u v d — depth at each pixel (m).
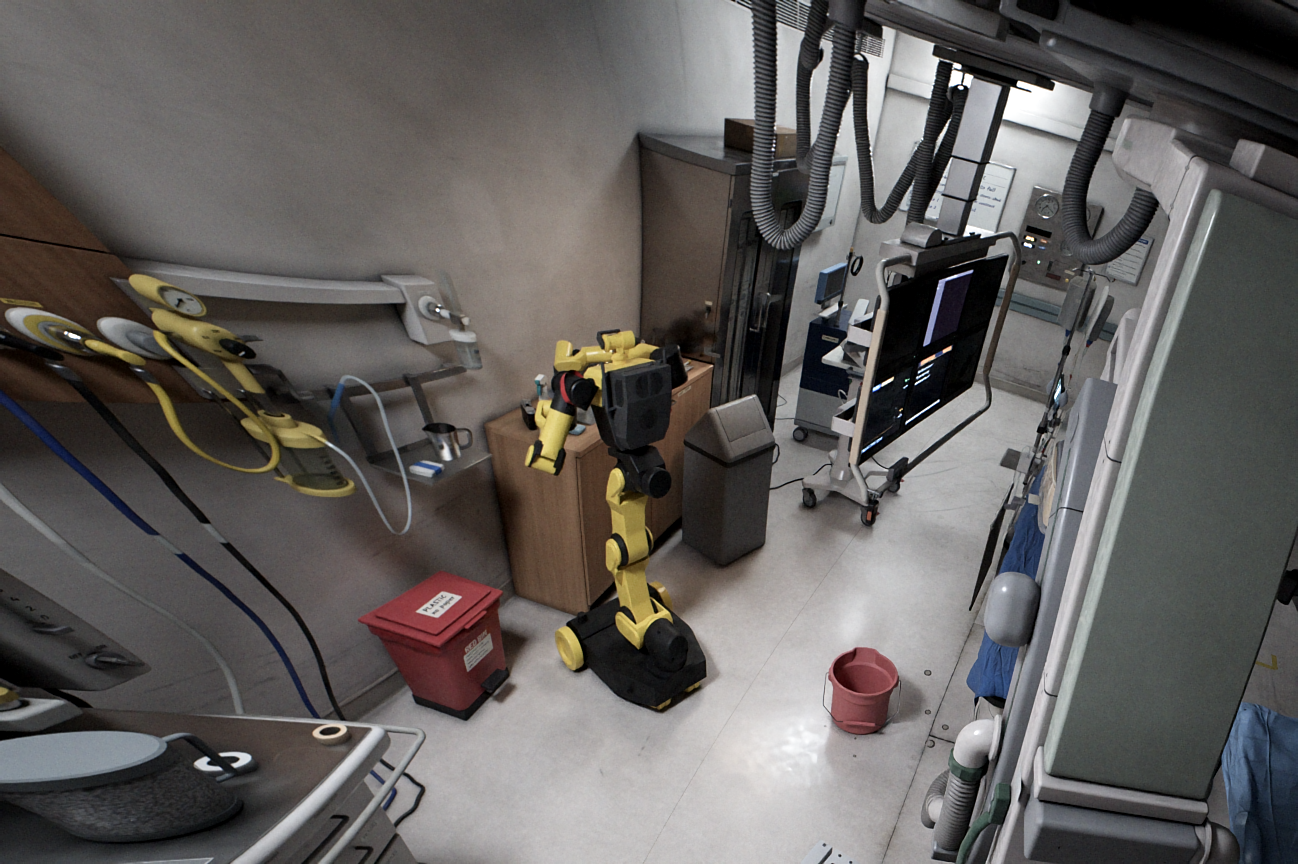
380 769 2.349
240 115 1.865
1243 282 1.174
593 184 2.754
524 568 3.081
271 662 2.141
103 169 1.736
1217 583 1.404
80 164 1.717
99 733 1.291
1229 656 1.466
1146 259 6.026
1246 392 1.277
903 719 3.587
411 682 2.492
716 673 3.358
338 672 2.328
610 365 2.331
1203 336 1.215
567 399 2.171
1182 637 1.431
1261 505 1.366
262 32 1.887
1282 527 1.390
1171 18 1.714
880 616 4.045
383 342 2.173
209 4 1.828
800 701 3.434
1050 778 1.507
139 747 1.287
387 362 2.198
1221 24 1.552
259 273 1.915
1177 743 1.523
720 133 3.429
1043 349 6.582
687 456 3.559
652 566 3.687
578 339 3.016
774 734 3.246
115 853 1.323
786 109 3.927
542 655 3.015
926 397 3.450
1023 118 5.232
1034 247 5.944
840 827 3.046
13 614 1.319
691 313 3.435
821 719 3.406
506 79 2.335
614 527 2.741
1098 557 1.395
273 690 2.168
